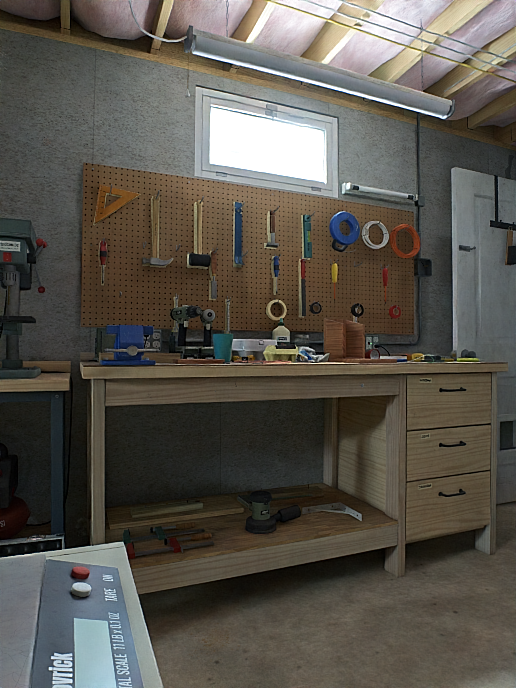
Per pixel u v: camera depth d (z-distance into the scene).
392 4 1.917
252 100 2.345
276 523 1.862
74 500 1.993
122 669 0.259
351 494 2.278
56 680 0.235
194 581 1.558
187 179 2.175
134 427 2.095
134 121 2.106
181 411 2.178
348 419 2.311
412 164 2.721
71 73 2.002
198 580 1.564
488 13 2.001
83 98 2.021
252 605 1.678
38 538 1.315
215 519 1.904
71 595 0.326
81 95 2.018
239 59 1.630
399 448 1.892
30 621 0.272
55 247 1.975
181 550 1.585
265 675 1.303
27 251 1.687
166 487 2.147
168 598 1.722
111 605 0.328
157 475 2.132
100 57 2.049
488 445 2.085
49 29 2.115
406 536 1.903
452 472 2.001
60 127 1.984
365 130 2.595
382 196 2.592
